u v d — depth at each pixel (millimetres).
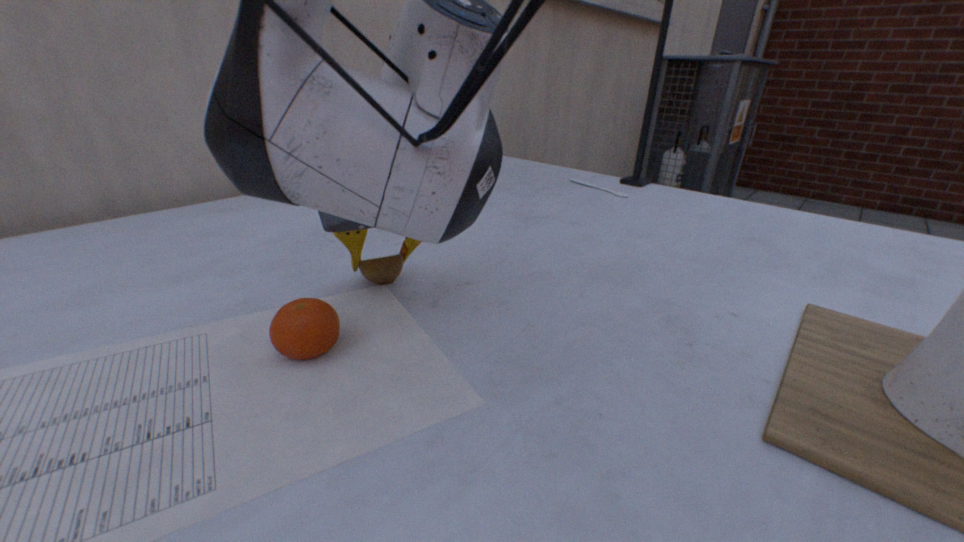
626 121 2301
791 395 380
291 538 261
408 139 244
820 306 549
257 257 628
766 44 3760
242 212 810
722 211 919
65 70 687
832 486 307
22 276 552
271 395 371
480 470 309
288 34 221
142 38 744
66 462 304
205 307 498
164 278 560
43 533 259
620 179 1113
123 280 551
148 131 790
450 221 277
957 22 3032
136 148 784
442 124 234
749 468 319
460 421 351
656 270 633
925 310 549
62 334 442
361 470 306
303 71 237
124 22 721
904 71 3272
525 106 1606
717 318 514
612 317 508
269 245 670
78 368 395
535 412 363
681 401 381
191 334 449
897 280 629
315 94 240
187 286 542
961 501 289
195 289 536
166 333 449
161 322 467
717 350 454
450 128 264
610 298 550
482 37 275
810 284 607
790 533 274
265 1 208
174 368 399
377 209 269
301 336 390
